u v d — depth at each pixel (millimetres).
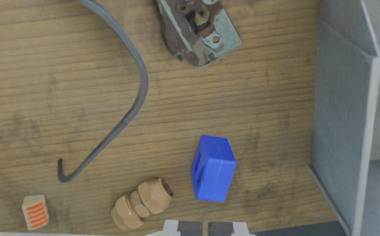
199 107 501
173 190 549
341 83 431
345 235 573
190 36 452
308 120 523
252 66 484
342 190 462
